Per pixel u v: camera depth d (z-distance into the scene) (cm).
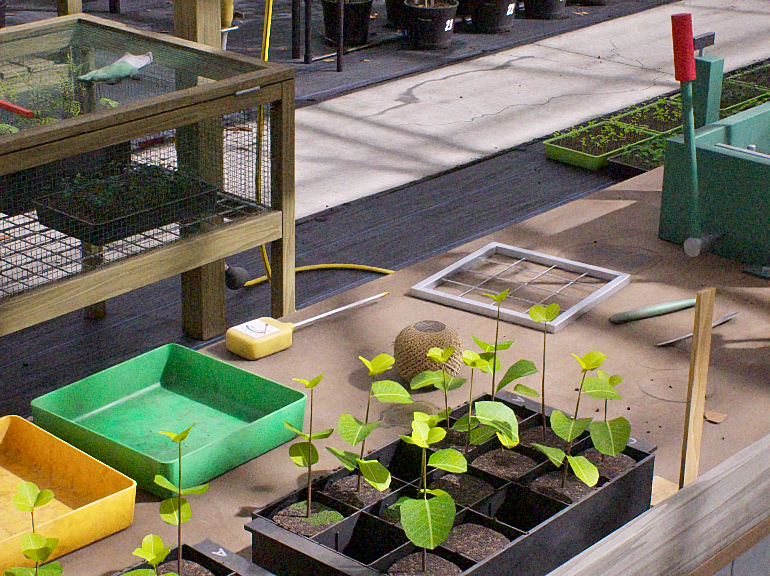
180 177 381.9
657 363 219.7
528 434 180.0
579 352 222.4
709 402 209.5
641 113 615.0
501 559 157.1
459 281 244.2
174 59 398.6
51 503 182.6
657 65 696.5
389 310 233.9
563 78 675.2
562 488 169.3
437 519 148.7
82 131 338.2
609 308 236.1
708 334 175.8
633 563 163.4
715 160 251.4
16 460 191.3
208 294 432.6
